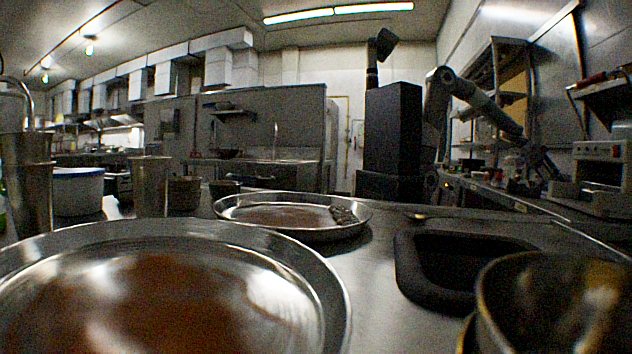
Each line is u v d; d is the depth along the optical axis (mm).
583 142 493
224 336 135
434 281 341
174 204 487
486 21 1752
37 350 94
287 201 592
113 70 6414
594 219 361
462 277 321
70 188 386
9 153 214
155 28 4385
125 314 144
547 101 979
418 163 724
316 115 2603
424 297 183
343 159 5417
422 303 182
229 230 287
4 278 144
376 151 806
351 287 221
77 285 167
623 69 255
